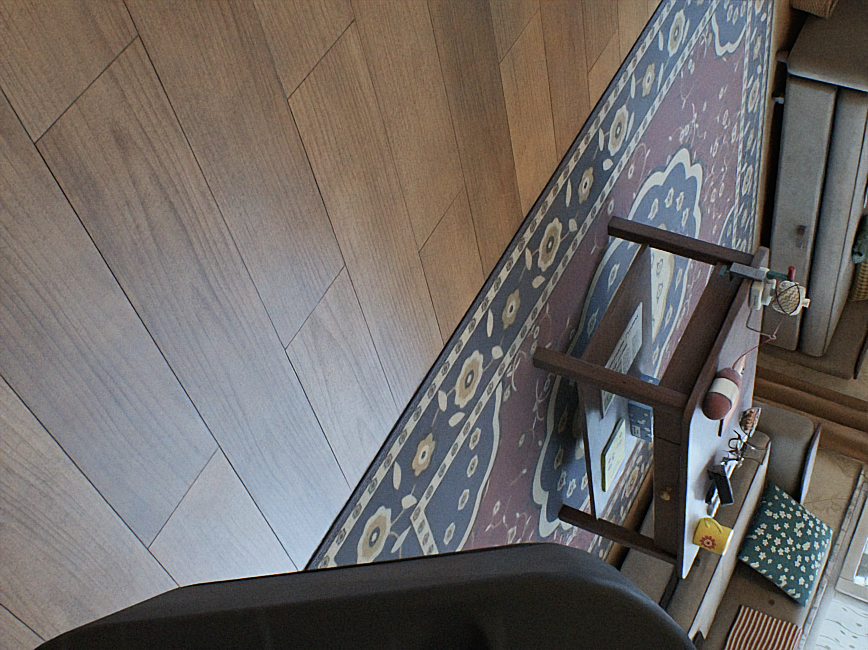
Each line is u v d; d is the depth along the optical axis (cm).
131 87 129.1
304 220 171.6
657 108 319.7
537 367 289.8
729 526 450.9
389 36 177.2
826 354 584.3
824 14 435.4
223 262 156.2
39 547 138.9
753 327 310.8
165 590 167.9
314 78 162.2
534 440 310.5
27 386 128.7
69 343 133.0
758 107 445.8
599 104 274.0
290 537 199.1
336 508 212.3
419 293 216.2
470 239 230.0
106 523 150.0
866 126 447.0
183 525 167.1
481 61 209.4
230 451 172.7
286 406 183.9
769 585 496.1
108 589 154.8
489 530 299.3
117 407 144.8
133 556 157.9
